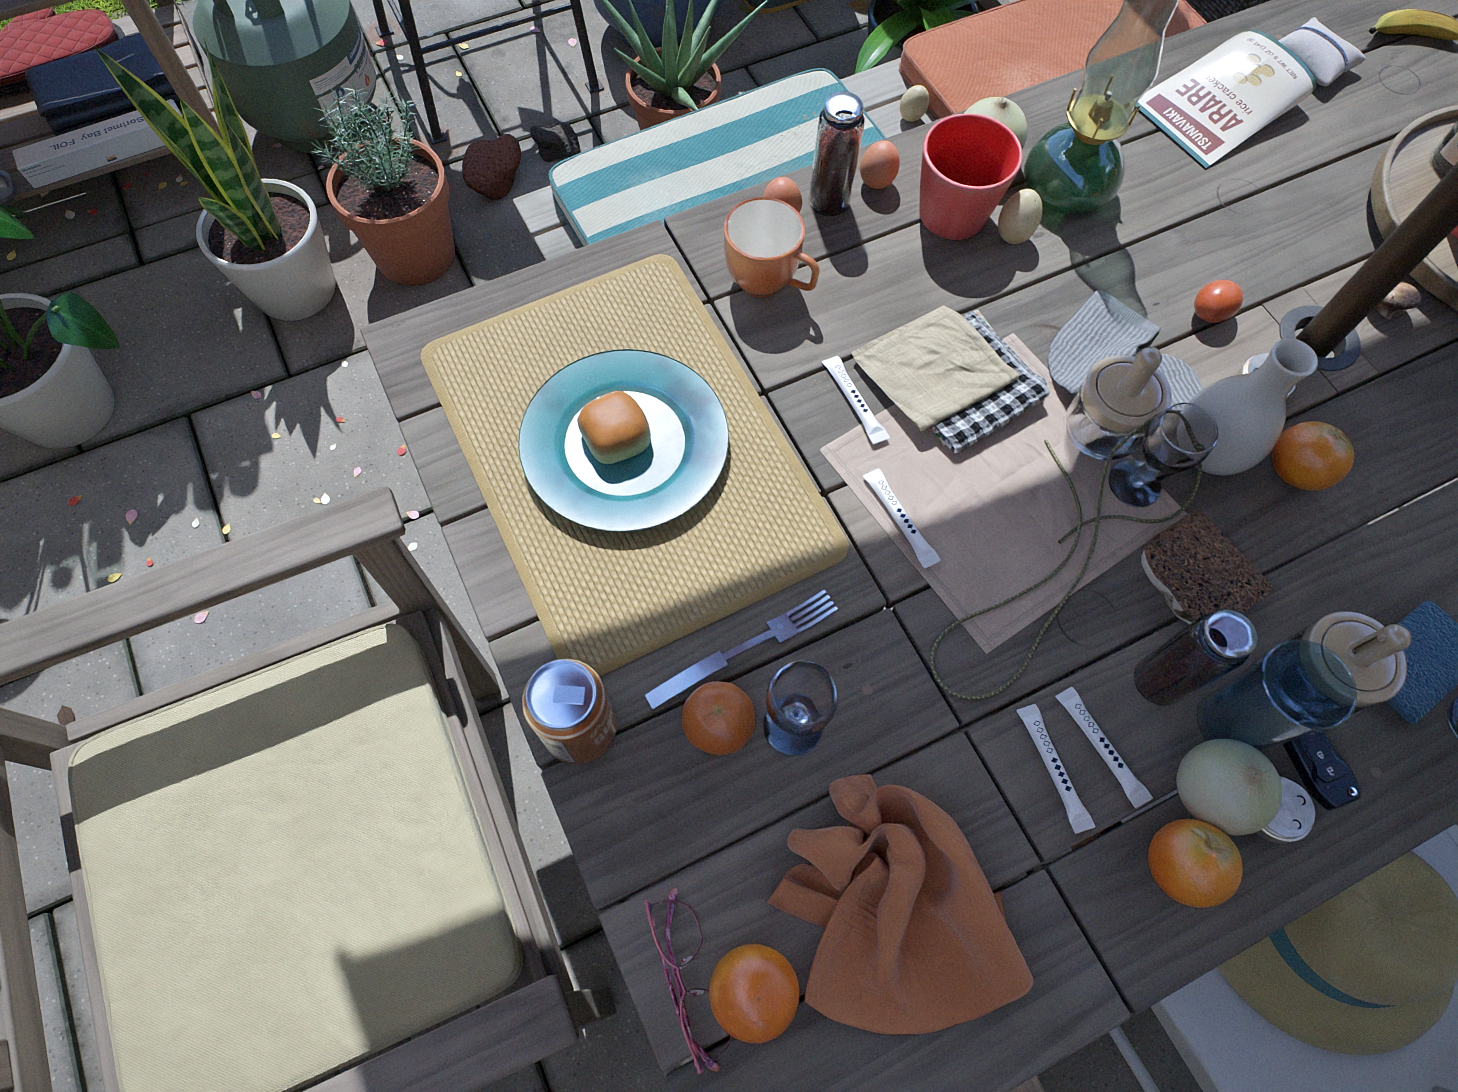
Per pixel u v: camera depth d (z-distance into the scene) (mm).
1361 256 1093
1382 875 958
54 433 1734
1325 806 834
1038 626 901
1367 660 789
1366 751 858
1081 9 1625
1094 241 1093
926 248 1084
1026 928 792
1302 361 849
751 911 795
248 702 1115
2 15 1604
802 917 792
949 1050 755
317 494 1767
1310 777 836
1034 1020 765
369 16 2290
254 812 1069
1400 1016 990
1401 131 1120
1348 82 1207
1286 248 1094
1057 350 1025
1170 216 1111
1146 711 869
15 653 961
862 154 1141
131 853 1044
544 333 1024
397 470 1791
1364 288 952
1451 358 1036
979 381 986
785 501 946
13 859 1025
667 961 752
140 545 1719
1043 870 812
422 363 1008
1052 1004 770
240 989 992
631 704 864
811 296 1053
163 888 1031
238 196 1684
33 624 974
